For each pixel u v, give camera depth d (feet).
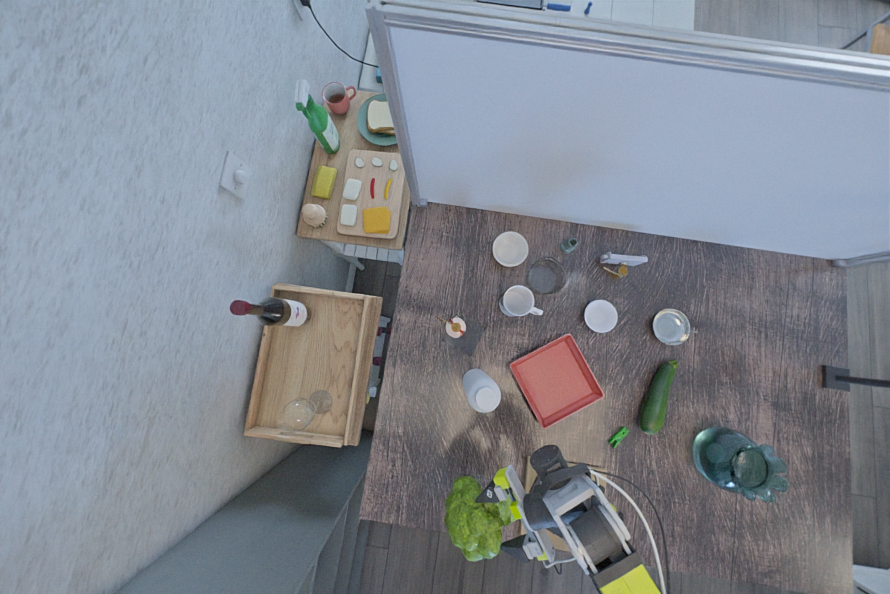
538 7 3.432
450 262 2.926
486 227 2.971
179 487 2.438
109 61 1.592
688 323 2.781
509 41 1.215
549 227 2.971
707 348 2.819
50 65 1.376
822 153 1.636
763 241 2.768
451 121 1.824
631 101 1.491
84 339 1.652
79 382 1.657
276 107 2.981
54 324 1.517
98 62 1.547
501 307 2.749
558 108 1.603
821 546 2.603
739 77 1.291
